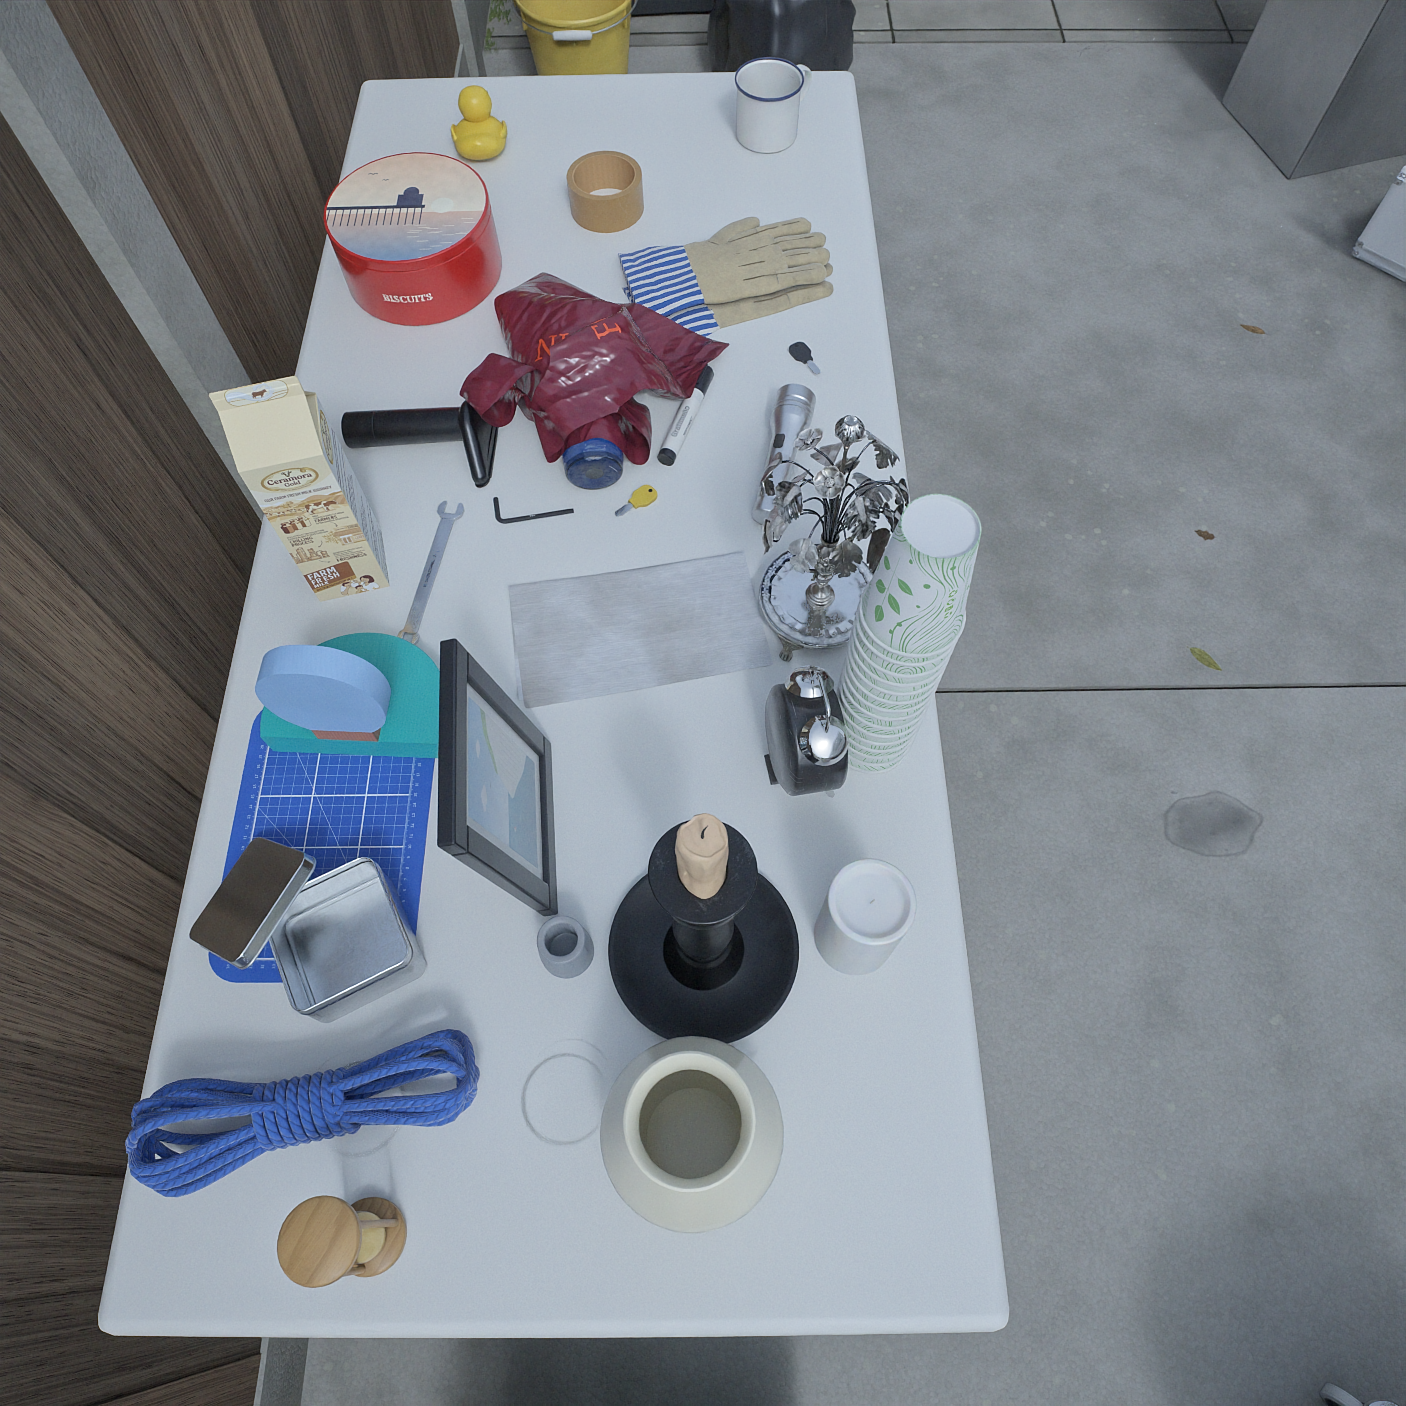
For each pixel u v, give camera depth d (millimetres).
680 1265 782
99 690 948
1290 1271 1415
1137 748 1772
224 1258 786
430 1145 822
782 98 1283
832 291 1236
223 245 1208
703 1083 828
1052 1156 1486
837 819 942
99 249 931
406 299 1181
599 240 1284
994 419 2100
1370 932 1625
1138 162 2454
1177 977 1598
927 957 885
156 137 1055
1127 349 2183
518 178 1339
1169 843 1695
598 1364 1377
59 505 891
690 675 1006
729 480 1115
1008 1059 1547
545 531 1087
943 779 962
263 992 877
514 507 1102
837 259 1265
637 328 1101
